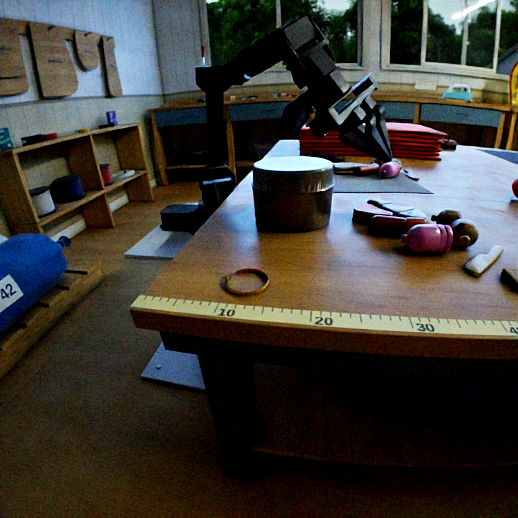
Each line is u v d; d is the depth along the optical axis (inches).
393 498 22.77
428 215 19.86
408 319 10.67
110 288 58.02
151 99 120.75
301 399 26.00
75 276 53.72
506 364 11.55
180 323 12.07
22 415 31.92
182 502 24.07
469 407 19.31
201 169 145.90
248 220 20.61
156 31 114.91
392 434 21.95
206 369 17.53
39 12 58.93
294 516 22.56
